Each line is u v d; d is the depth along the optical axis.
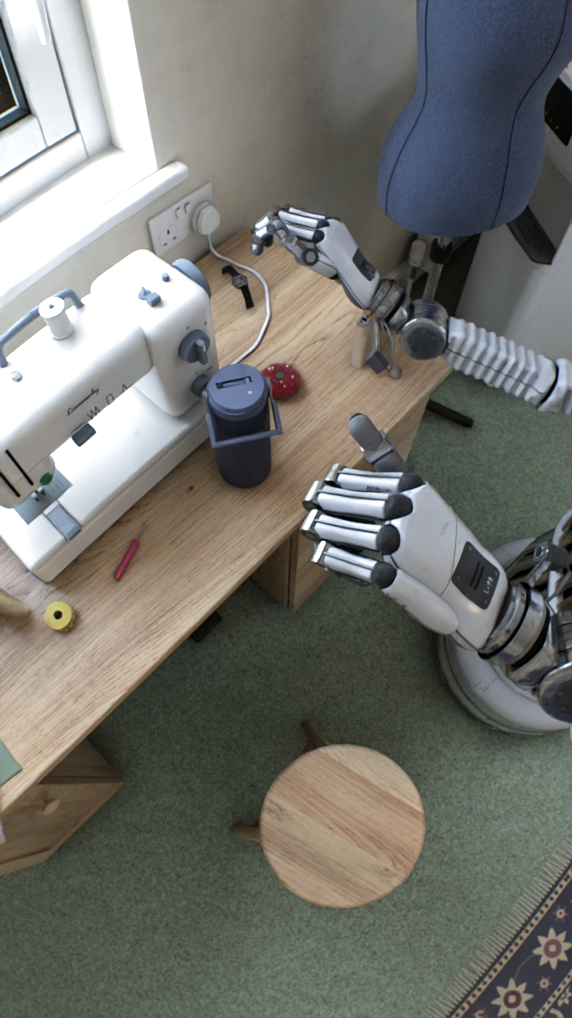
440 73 0.858
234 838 1.404
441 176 1.005
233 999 1.239
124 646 0.860
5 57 0.764
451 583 0.414
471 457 1.829
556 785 1.439
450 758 1.478
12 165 0.871
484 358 0.835
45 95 0.827
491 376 0.848
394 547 0.398
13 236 0.891
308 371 1.050
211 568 0.908
